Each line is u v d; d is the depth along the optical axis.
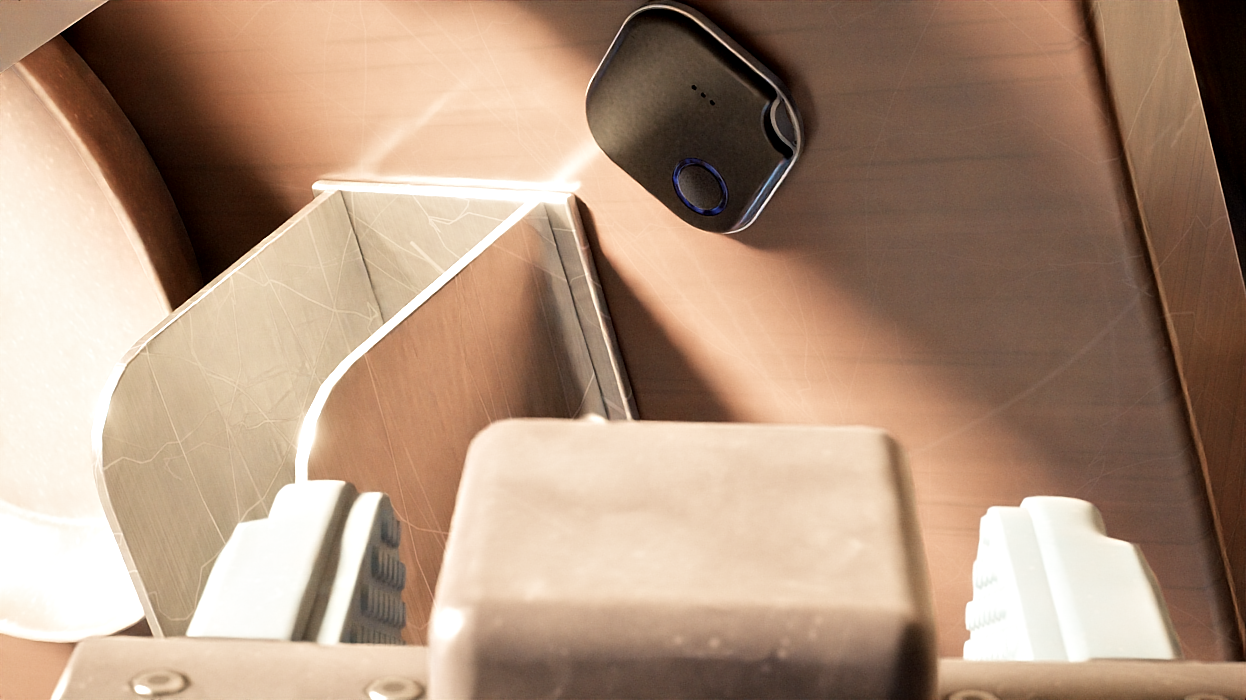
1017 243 0.456
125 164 0.537
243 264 0.513
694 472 0.200
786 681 0.179
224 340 0.511
